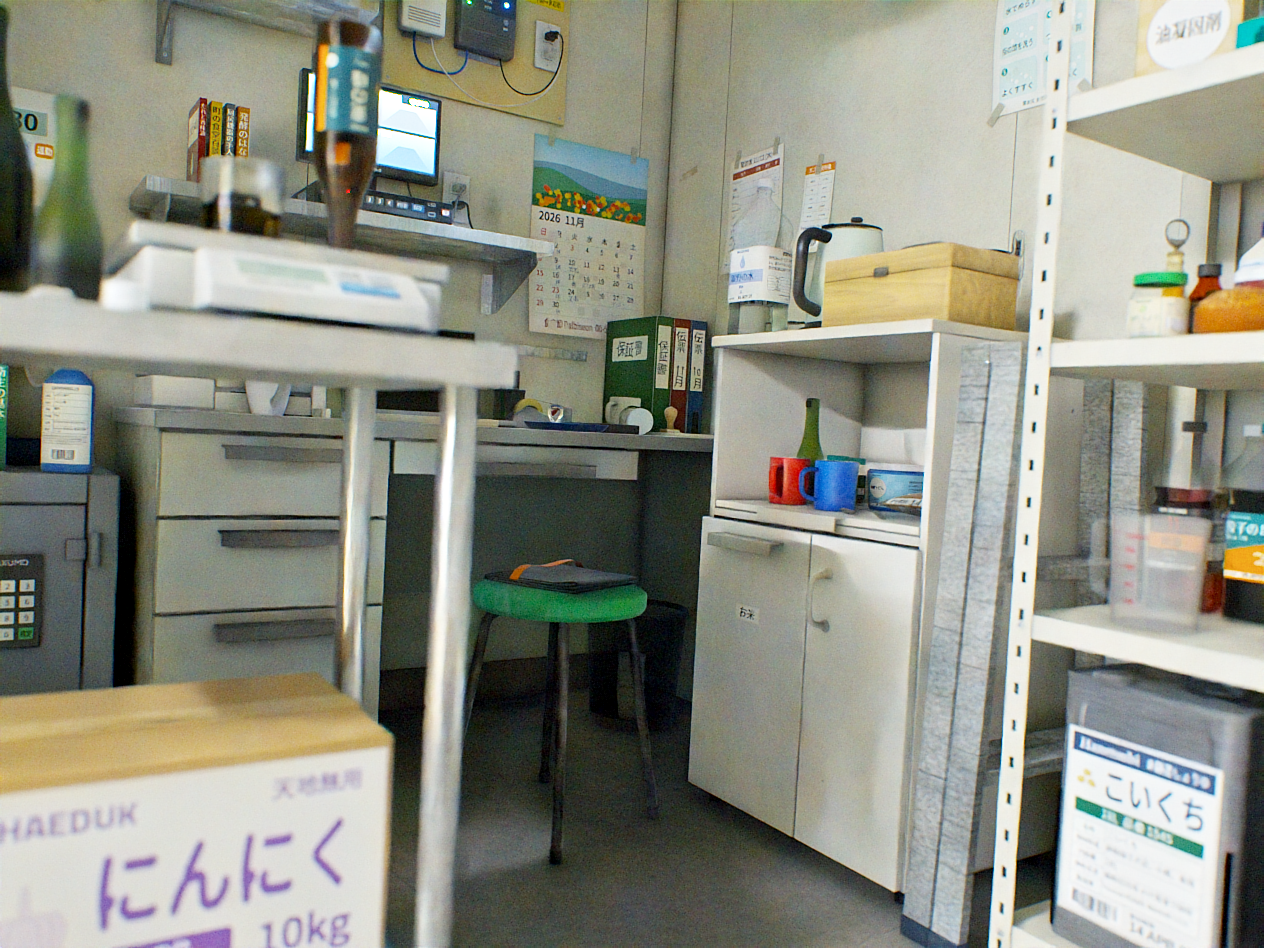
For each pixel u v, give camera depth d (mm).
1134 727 1259
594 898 1572
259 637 1726
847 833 1655
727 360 2004
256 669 1759
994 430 1452
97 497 1770
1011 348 1434
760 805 1838
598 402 2823
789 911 1563
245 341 854
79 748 919
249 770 934
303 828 963
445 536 997
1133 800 1255
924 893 1481
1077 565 1527
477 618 2660
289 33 2313
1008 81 1939
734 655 1911
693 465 2667
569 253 2741
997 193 1962
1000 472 1437
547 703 2039
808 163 2414
